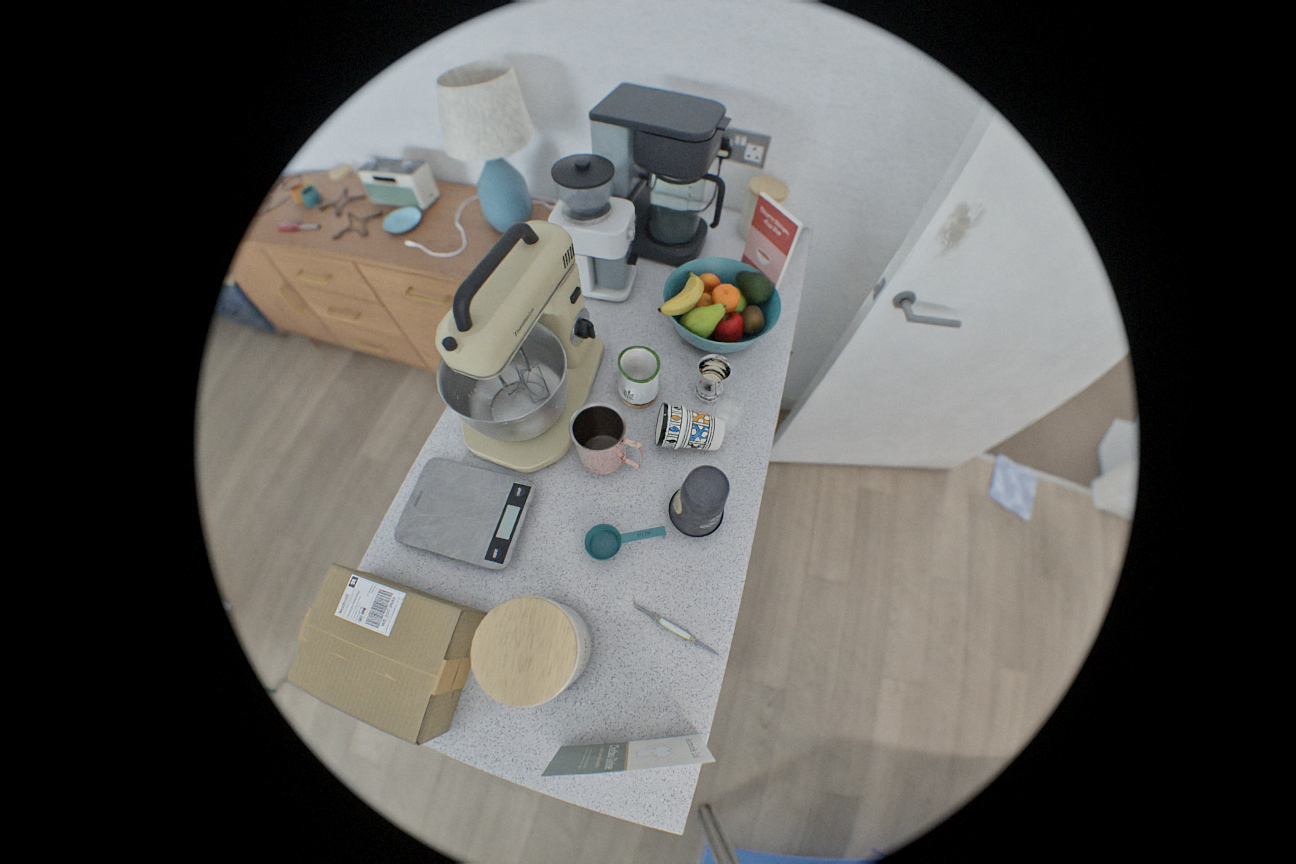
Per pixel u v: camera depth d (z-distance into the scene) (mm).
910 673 1450
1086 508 1797
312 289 1319
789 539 1654
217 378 1802
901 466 1810
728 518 741
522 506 702
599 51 840
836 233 1106
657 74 864
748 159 988
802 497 1736
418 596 554
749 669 1436
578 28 796
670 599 675
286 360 1872
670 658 636
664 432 724
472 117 816
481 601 653
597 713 594
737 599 681
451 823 1141
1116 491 1662
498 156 905
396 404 1803
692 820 1212
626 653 635
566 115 1005
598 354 843
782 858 993
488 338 521
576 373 819
